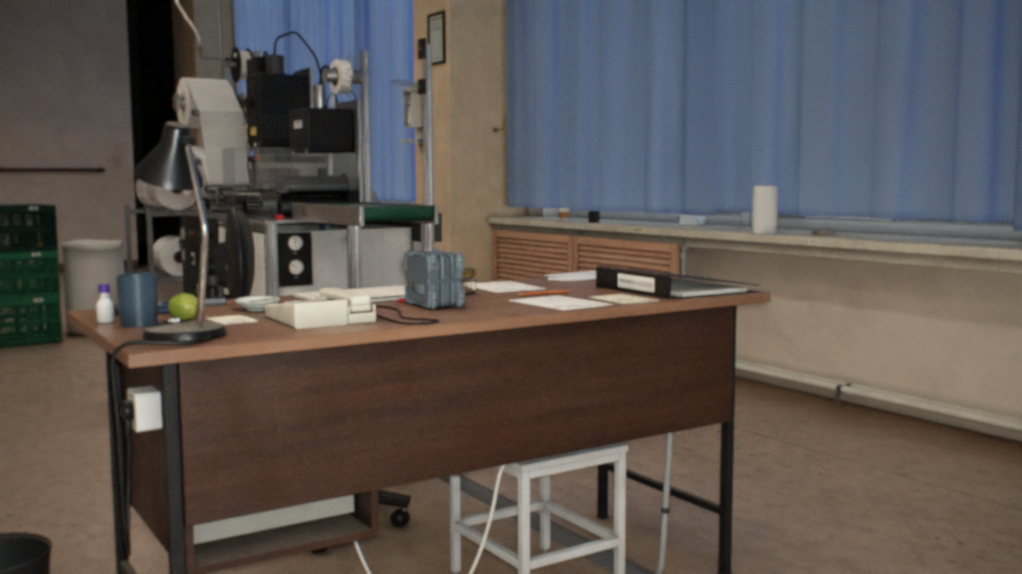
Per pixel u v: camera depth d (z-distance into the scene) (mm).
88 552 2725
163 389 1717
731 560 2653
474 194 6447
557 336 2161
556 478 3381
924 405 4041
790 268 4762
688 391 2395
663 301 2295
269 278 4287
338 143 4448
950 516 2989
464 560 2659
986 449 3721
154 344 1685
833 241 4144
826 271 4580
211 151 5543
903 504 3100
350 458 1911
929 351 4150
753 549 2730
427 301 2165
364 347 1906
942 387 4109
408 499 2893
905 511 3035
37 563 1993
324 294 2086
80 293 6429
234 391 1772
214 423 1757
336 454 1894
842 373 4539
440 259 2156
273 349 1764
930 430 4002
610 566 2604
